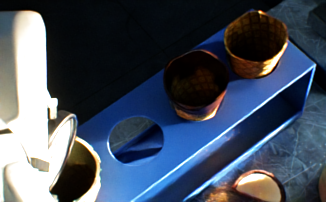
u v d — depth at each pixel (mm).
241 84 627
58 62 1876
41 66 411
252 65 604
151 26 1922
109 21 1943
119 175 585
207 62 614
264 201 666
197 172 692
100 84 1826
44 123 415
